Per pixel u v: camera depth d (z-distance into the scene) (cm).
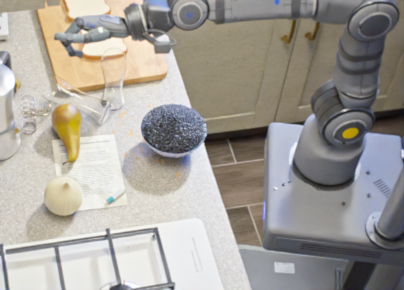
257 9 141.1
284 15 142.2
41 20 192.3
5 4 116.7
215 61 253.4
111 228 160.3
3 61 162.7
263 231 173.5
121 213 162.5
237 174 283.9
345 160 168.9
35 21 194.7
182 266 155.1
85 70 183.1
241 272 155.3
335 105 162.2
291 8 141.2
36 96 180.4
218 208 164.0
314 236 168.4
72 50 142.2
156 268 154.6
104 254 156.1
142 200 164.6
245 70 259.2
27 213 161.7
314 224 169.4
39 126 175.2
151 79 183.8
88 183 166.5
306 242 169.7
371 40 148.2
